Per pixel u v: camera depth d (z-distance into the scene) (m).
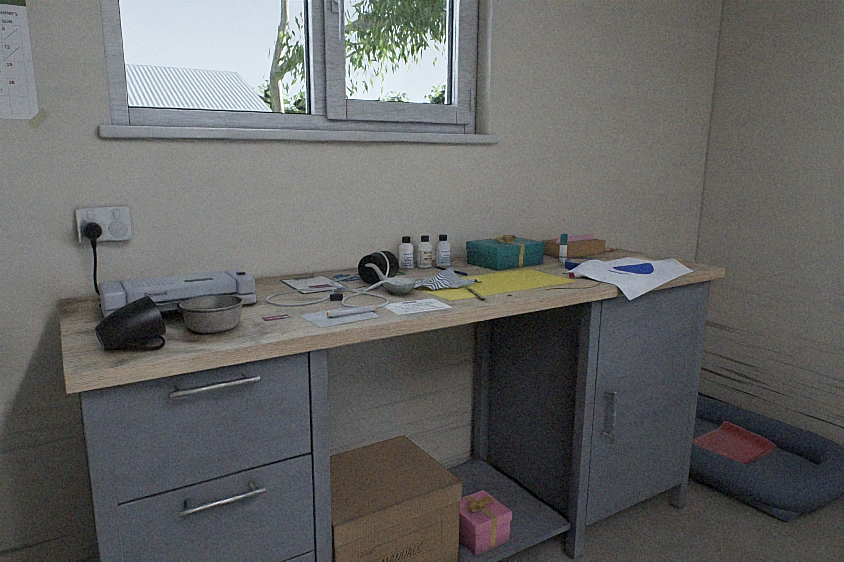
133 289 1.317
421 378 2.165
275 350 1.198
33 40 1.390
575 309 1.832
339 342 1.271
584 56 2.295
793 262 2.526
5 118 1.389
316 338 1.241
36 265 1.475
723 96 2.710
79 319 1.331
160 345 1.135
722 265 2.798
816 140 2.402
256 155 1.708
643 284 1.757
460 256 2.157
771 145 2.553
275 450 1.278
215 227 1.685
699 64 2.661
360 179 1.894
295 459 1.307
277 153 1.739
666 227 2.749
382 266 1.667
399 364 2.103
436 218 2.073
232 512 1.251
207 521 1.226
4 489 1.527
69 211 1.491
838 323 2.403
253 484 1.251
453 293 1.596
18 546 1.569
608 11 2.318
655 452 2.029
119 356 1.099
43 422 1.546
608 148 2.456
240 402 1.216
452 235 2.122
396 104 1.970
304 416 1.299
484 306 1.470
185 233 1.646
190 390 1.116
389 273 1.705
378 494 1.584
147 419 1.126
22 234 1.448
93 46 1.454
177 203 1.621
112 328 1.104
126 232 1.537
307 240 1.837
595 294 1.670
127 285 1.353
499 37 2.073
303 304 1.465
